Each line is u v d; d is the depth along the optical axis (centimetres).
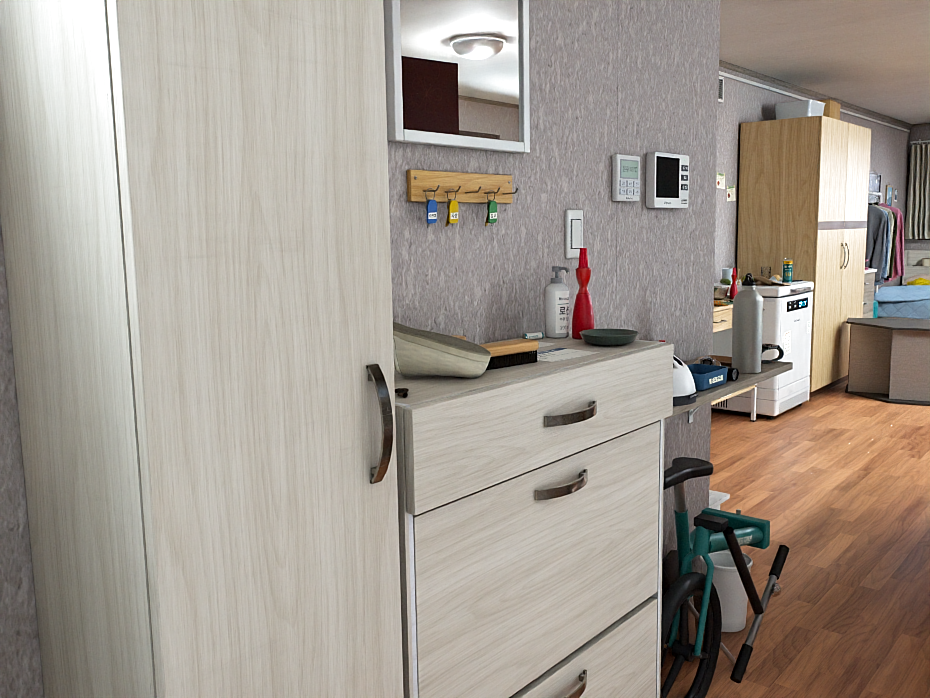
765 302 535.9
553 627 152.1
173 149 87.1
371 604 114.4
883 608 277.2
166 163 86.6
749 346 232.7
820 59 576.5
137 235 84.8
